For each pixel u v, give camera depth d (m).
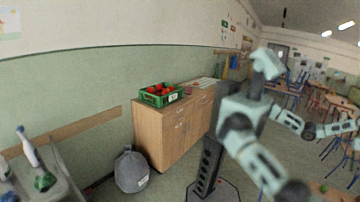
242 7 3.590
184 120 1.591
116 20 1.060
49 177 0.526
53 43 0.720
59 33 0.733
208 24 2.339
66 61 0.833
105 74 1.135
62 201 0.647
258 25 6.586
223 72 3.387
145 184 1.359
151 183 1.444
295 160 1.808
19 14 0.484
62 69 0.823
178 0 1.580
